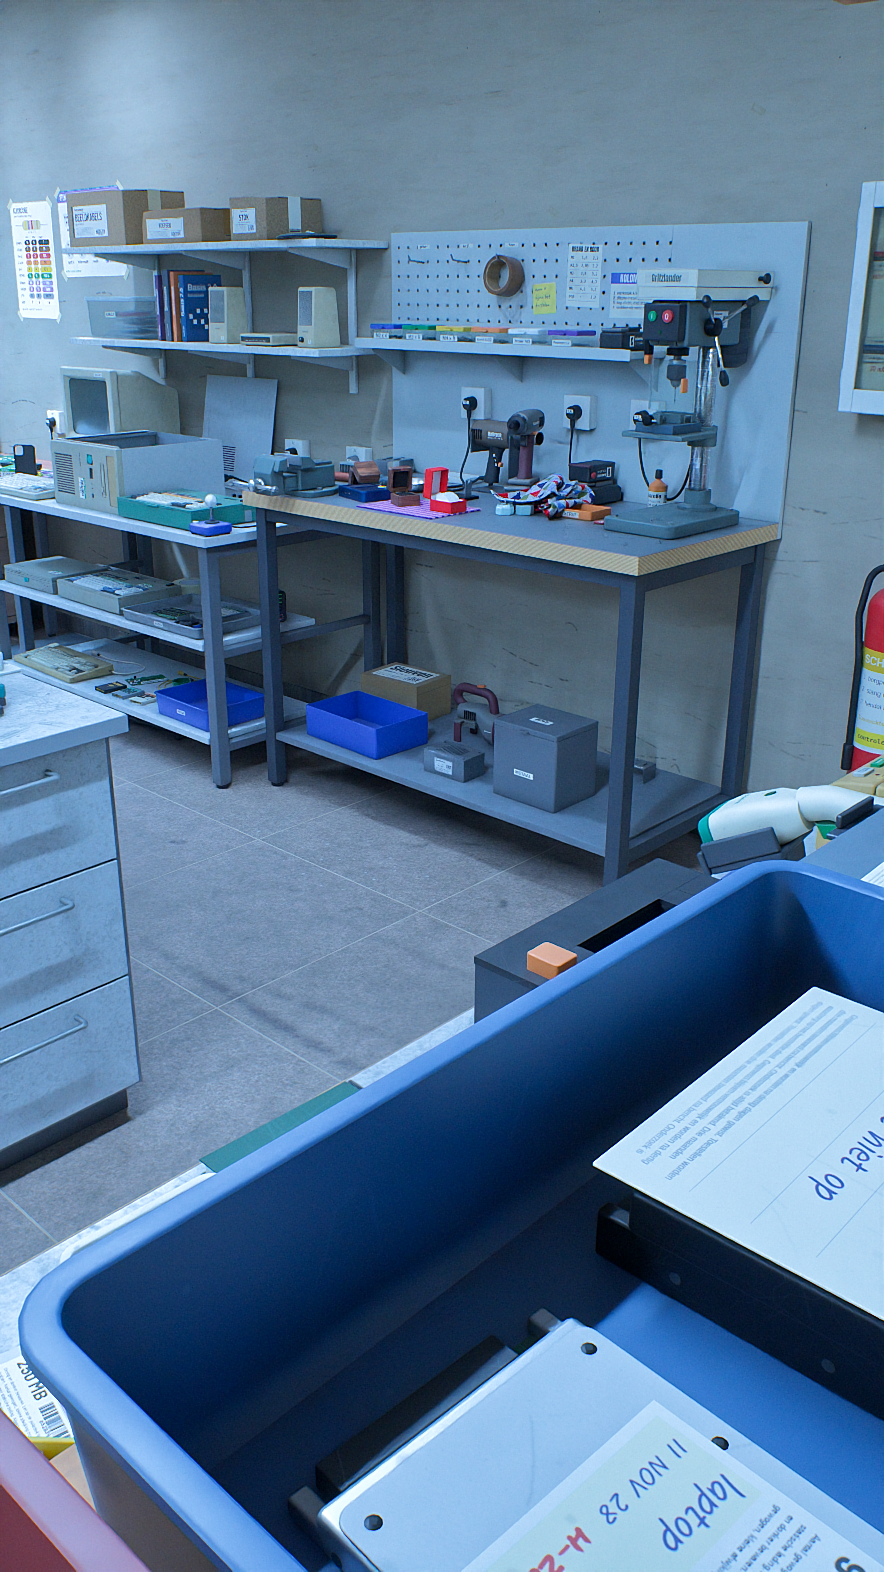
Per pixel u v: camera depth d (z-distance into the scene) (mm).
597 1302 282
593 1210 310
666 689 3389
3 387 5292
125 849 3332
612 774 2853
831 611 3001
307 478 3323
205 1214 236
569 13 3045
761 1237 262
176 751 4027
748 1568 212
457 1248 293
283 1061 2429
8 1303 845
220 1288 242
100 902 2056
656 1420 240
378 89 3509
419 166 3484
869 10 2576
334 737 3578
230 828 3463
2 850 1898
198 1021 2559
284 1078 2377
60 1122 2186
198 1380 243
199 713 3736
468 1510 222
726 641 3222
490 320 3432
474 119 3318
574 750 3121
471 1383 251
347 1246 267
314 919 2971
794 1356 262
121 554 5012
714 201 2923
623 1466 231
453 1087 283
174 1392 239
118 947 2107
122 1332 227
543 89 3152
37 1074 2052
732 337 2839
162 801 3640
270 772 3742
